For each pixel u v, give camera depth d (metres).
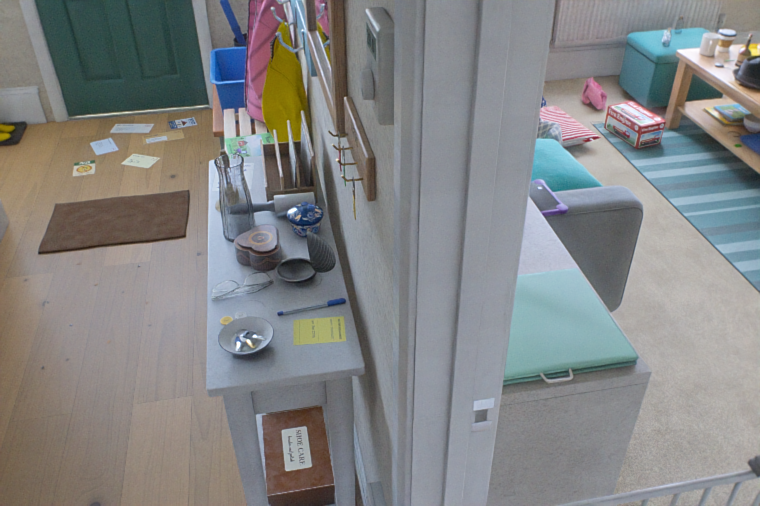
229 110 2.798
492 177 0.758
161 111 4.148
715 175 3.505
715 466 2.103
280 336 1.407
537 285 1.544
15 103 3.940
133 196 3.356
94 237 3.080
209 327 1.430
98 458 2.136
